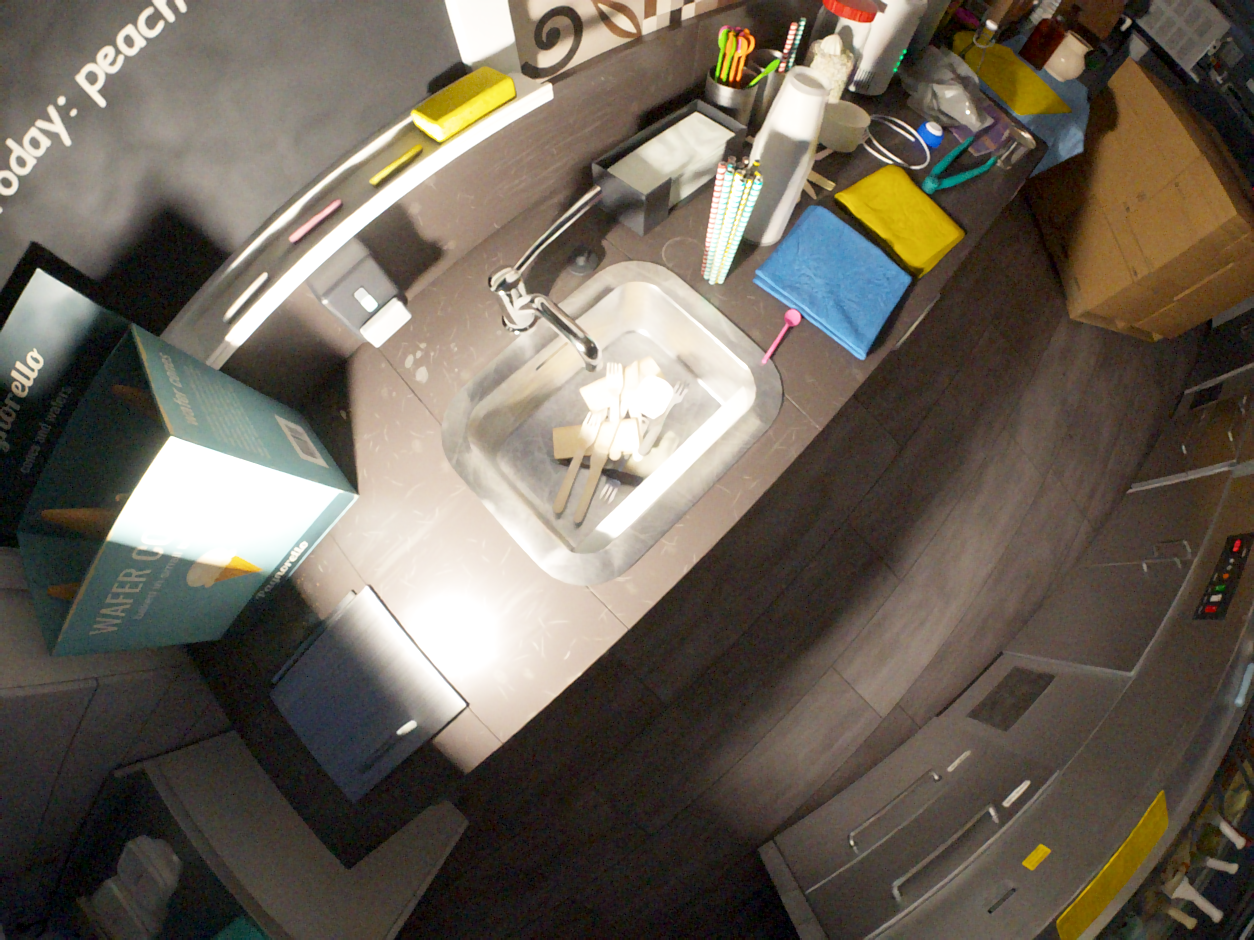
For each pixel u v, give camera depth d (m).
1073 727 0.786
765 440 0.564
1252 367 1.021
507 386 0.587
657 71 0.548
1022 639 1.249
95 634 0.261
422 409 0.568
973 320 1.626
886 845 0.884
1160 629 0.761
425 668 0.501
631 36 0.479
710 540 0.541
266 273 0.341
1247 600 0.525
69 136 0.129
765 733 1.342
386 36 0.282
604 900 1.221
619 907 1.216
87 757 0.341
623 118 0.596
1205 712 0.462
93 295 0.232
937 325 1.615
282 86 0.252
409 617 0.520
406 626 0.518
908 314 0.602
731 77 0.547
